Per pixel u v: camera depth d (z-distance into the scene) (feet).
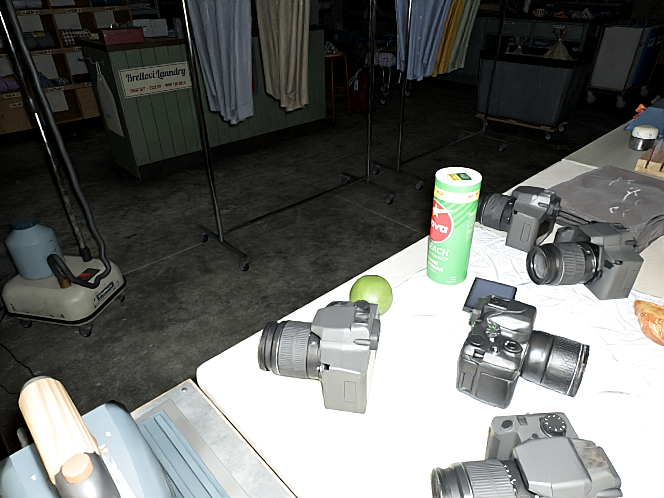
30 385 1.194
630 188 3.202
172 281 7.413
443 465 1.534
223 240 7.848
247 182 10.887
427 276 2.458
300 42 6.809
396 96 18.322
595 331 2.096
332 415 1.708
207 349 6.075
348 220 9.211
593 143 4.386
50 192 10.426
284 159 12.213
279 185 10.729
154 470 1.348
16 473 1.288
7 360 5.914
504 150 12.560
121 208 9.709
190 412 1.777
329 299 2.312
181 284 7.341
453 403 1.746
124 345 6.145
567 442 1.235
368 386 1.732
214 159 12.184
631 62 15.640
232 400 1.776
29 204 9.890
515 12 18.328
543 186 3.515
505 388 1.640
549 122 13.047
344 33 31.146
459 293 2.349
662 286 2.398
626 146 4.308
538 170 11.487
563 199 3.091
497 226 2.805
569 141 13.431
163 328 6.436
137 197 10.181
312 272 7.623
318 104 13.949
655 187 3.255
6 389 5.450
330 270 7.672
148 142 10.759
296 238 8.596
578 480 1.148
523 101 13.286
